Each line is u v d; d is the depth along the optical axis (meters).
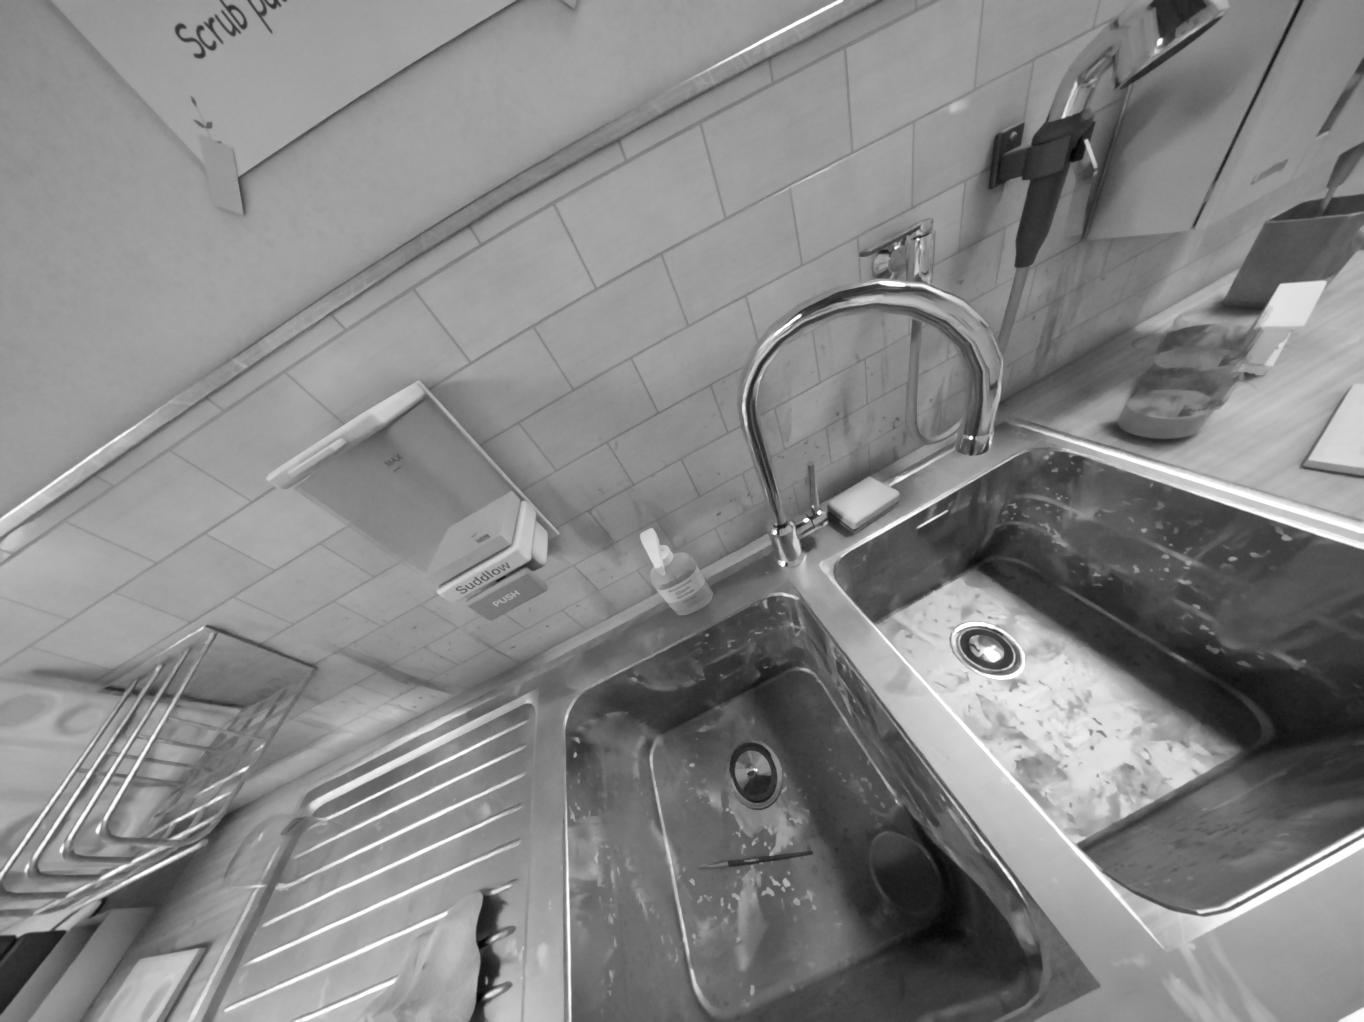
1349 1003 0.154
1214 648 0.388
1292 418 0.356
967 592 0.604
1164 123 0.326
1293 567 0.305
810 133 0.290
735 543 0.575
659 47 0.241
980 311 0.449
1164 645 0.438
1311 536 0.287
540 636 0.572
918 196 0.344
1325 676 0.312
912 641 0.588
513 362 0.331
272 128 0.210
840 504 0.519
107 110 0.187
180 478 0.299
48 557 0.301
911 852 0.390
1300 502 0.301
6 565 0.294
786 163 0.298
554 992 0.280
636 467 0.439
